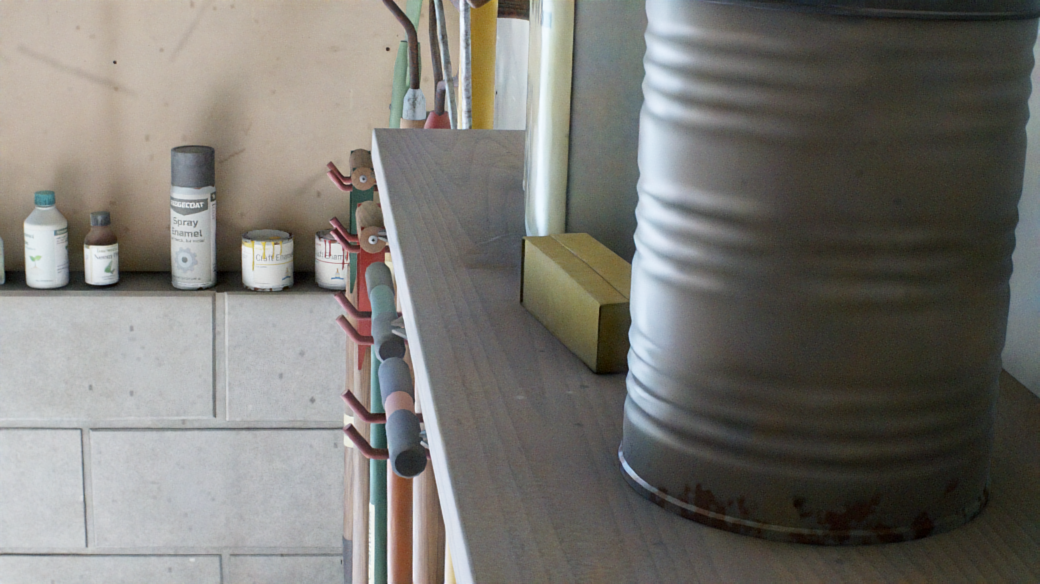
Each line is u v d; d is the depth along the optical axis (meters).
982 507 0.445
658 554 0.414
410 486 1.325
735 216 0.411
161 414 2.465
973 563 0.413
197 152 2.399
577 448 0.484
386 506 1.636
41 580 2.513
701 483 0.432
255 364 2.461
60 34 2.399
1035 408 0.530
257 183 2.491
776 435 0.419
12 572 2.504
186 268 2.425
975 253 0.414
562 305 0.578
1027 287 0.556
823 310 0.408
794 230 0.404
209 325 2.438
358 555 1.999
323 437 2.503
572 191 0.644
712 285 0.419
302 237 2.521
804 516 0.421
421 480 1.465
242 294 2.432
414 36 1.698
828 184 0.399
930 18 0.385
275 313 2.445
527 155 0.704
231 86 2.449
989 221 0.415
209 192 2.411
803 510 0.421
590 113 0.634
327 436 2.504
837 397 0.413
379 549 1.647
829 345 0.409
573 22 0.626
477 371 0.549
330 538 2.548
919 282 0.407
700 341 0.424
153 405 2.460
